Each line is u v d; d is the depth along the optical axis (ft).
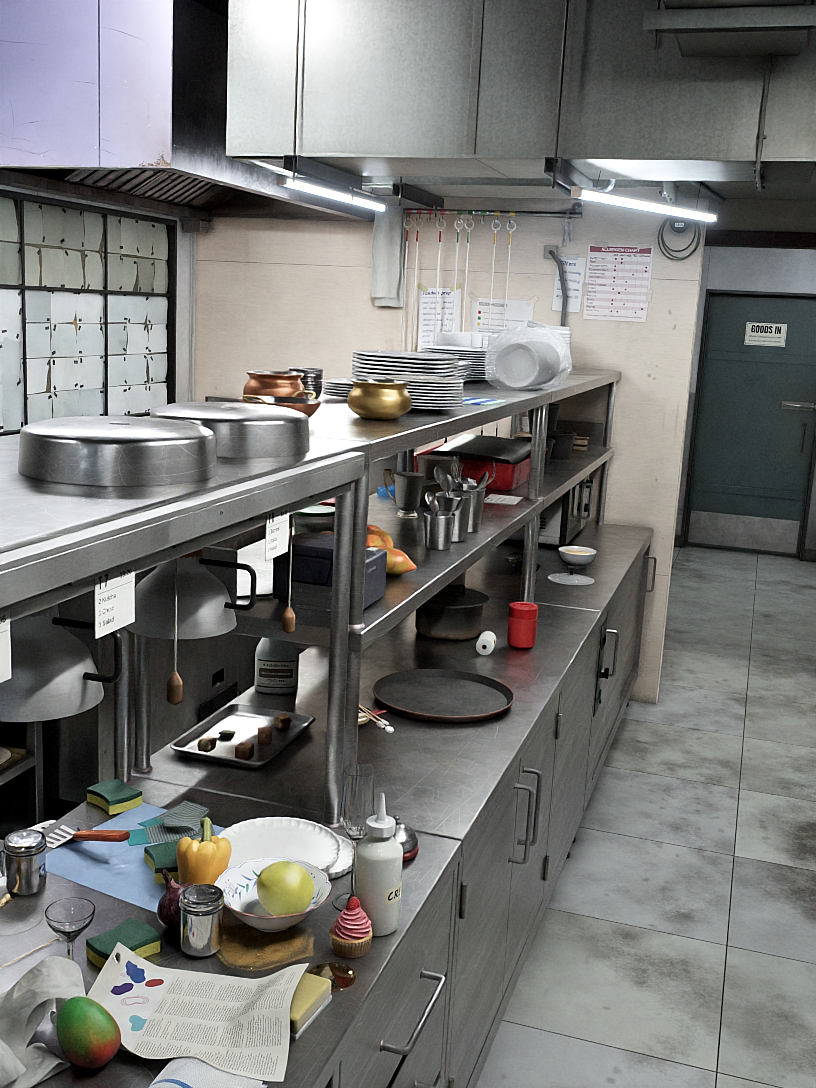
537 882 9.818
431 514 9.140
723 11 8.440
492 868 7.736
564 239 16.425
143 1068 4.538
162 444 4.525
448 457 11.685
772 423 28.775
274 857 5.903
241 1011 4.875
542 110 10.562
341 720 6.582
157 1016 4.857
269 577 7.824
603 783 14.421
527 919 9.507
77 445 4.441
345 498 6.296
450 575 8.412
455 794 7.263
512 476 12.118
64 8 11.565
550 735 9.589
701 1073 8.939
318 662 9.795
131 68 11.454
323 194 13.320
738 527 29.502
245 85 11.422
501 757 7.904
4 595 3.234
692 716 17.049
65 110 11.770
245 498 4.689
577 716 11.110
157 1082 4.364
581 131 10.488
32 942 5.376
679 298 16.305
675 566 27.475
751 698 18.014
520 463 12.193
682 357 16.441
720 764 15.243
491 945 8.034
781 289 27.893
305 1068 4.586
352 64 11.040
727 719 16.998
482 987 7.882
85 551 3.603
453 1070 7.230
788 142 9.964
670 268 16.268
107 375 16.687
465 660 10.067
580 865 12.231
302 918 5.488
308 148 11.339
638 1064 9.008
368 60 10.985
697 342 28.742
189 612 5.572
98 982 5.058
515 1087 8.666
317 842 6.361
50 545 3.461
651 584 17.188
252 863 5.854
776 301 28.218
